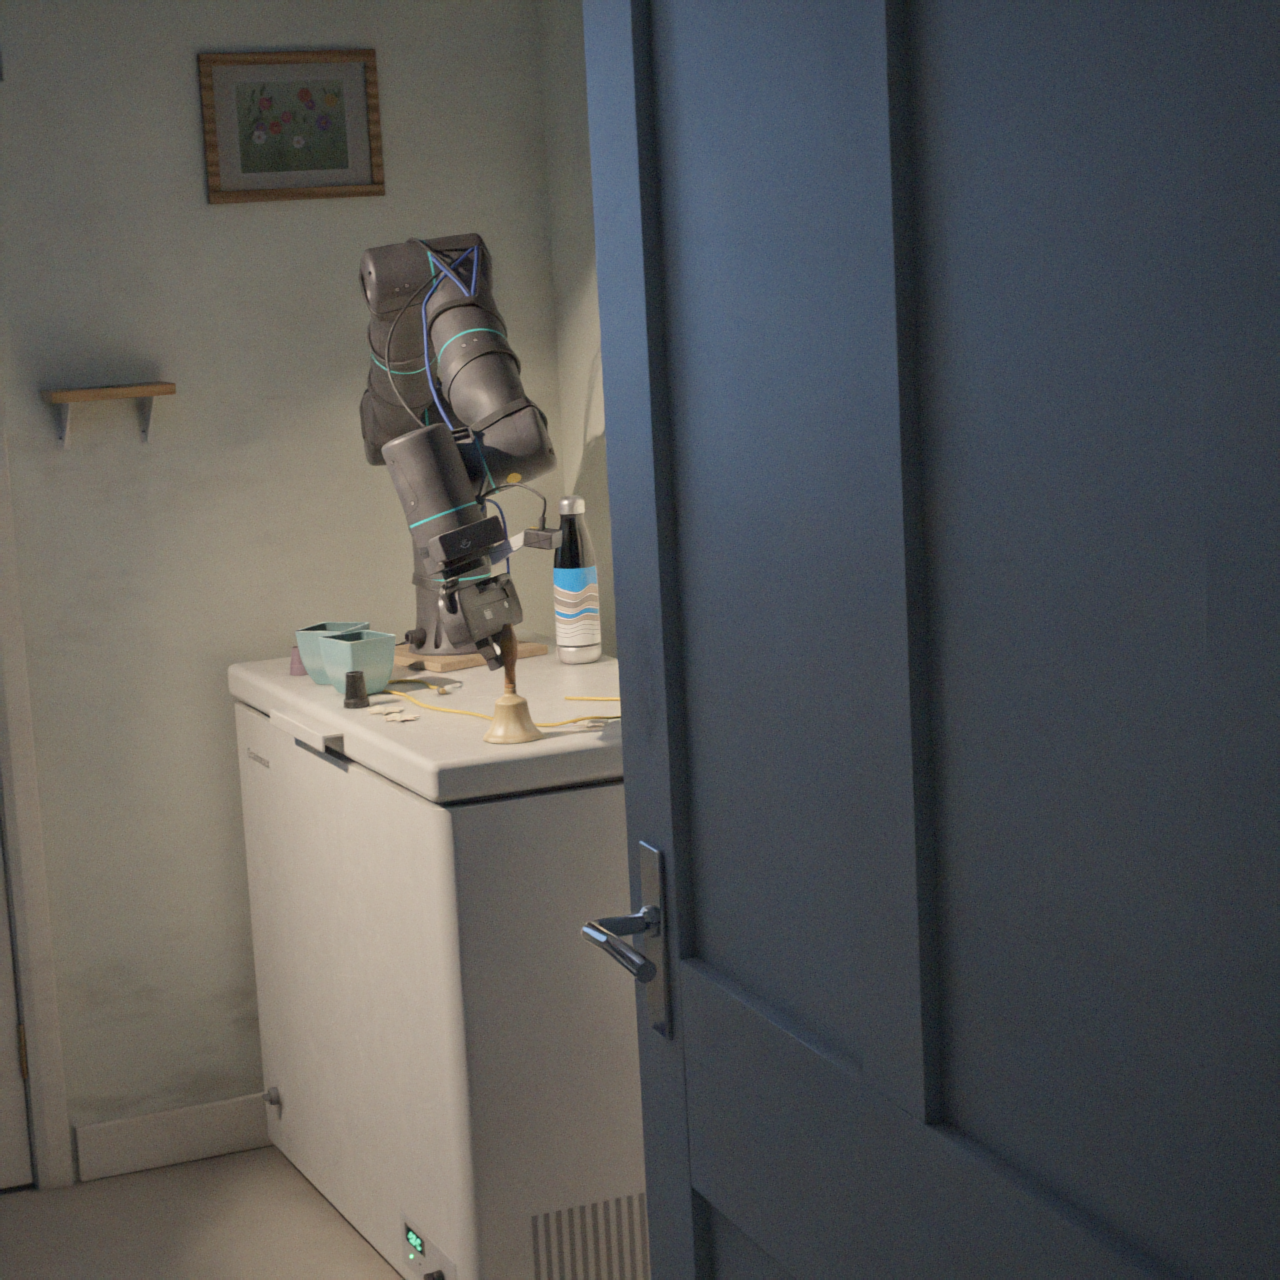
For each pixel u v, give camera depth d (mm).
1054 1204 1501
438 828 3574
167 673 4452
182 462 4416
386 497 4568
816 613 1748
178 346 4389
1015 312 1451
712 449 1891
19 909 4388
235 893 4549
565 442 4674
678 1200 2086
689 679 1982
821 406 1706
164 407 4392
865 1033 1710
